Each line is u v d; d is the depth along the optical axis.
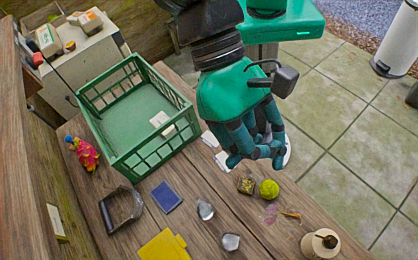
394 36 1.669
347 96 1.844
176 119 0.667
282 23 0.656
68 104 1.005
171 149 0.749
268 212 0.624
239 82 0.226
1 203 0.200
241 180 0.675
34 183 0.219
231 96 0.228
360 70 1.994
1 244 0.175
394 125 1.615
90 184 0.753
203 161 0.749
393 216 1.255
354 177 1.446
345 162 1.519
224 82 0.227
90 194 0.731
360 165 1.486
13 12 1.340
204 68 0.231
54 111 1.163
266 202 0.643
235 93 0.228
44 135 0.854
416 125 1.581
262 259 0.555
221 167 0.725
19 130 0.260
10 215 0.191
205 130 0.818
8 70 0.358
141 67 0.910
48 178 0.681
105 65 1.017
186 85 0.964
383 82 1.874
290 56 2.220
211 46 0.215
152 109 0.902
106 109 0.934
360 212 1.309
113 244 0.624
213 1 0.196
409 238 1.166
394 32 1.659
